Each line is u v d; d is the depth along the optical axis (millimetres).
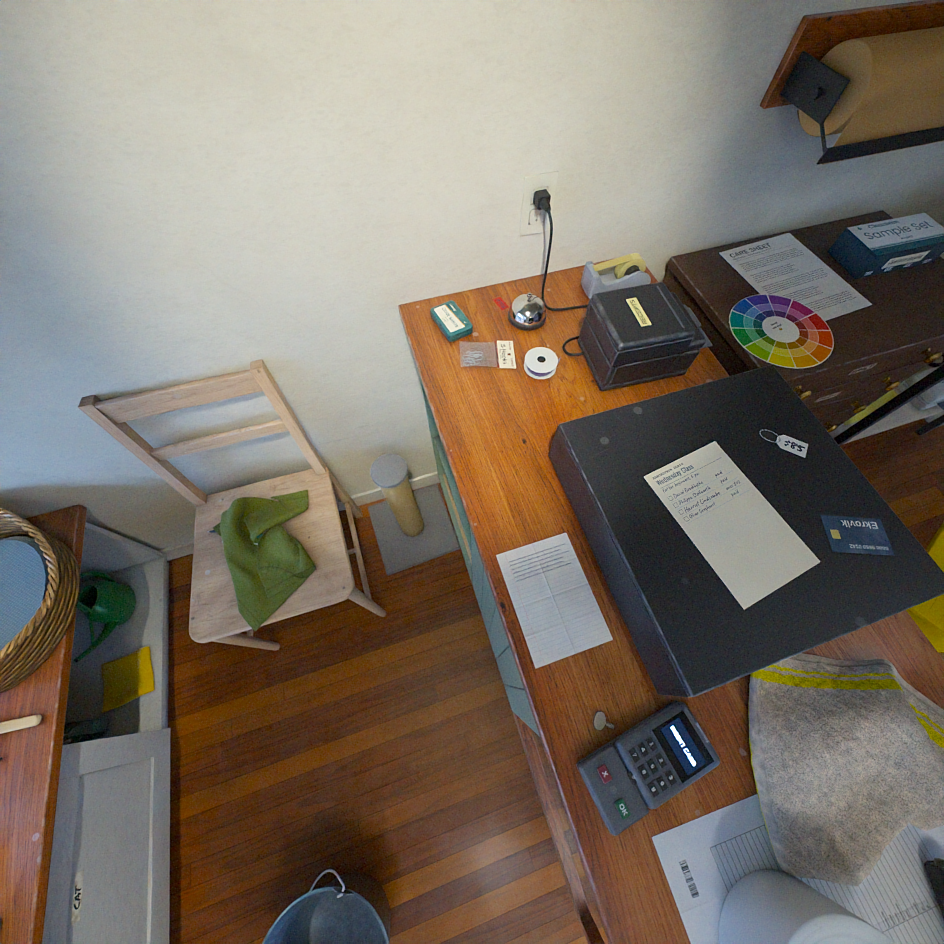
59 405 865
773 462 621
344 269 807
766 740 537
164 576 1461
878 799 500
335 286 831
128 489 1164
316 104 583
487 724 1349
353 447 1337
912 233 987
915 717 513
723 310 949
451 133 666
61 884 853
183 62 510
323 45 535
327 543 1140
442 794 1265
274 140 603
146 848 1076
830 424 1297
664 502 588
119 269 683
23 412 852
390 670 1416
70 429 926
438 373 827
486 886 1172
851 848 483
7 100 491
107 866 964
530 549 667
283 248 737
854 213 1135
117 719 1260
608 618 622
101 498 1160
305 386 1040
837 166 975
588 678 585
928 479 1782
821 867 476
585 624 617
